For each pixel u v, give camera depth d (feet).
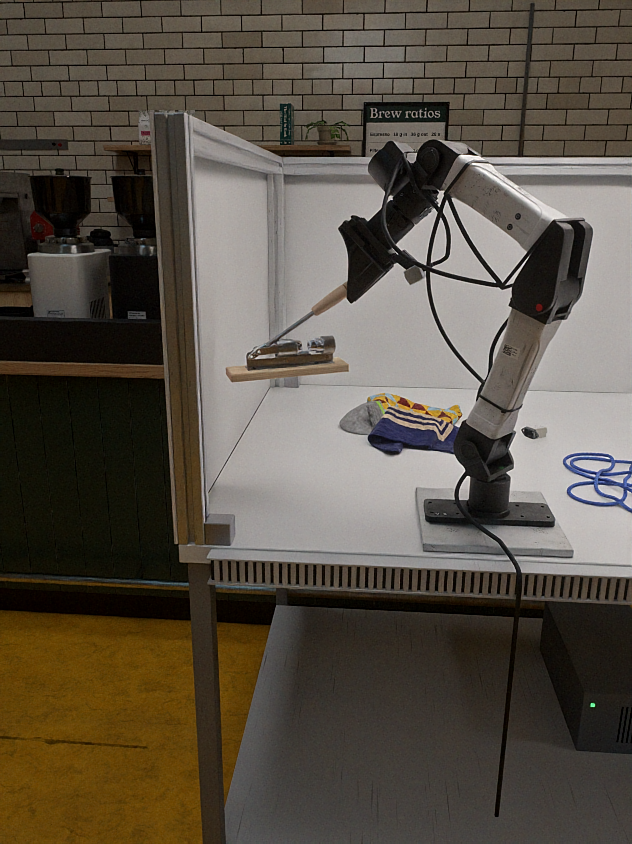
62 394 7.365
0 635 7.801
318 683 5.907
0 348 7.205
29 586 8.084
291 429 5.238
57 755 6.124
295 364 3.843
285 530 3.634
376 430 4.852
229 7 13.904
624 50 13.520
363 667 6.113
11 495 7.763
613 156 14.073
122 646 7.623
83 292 7.533
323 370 3.841
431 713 5.569
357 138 14.394
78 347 7.128
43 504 7.761
